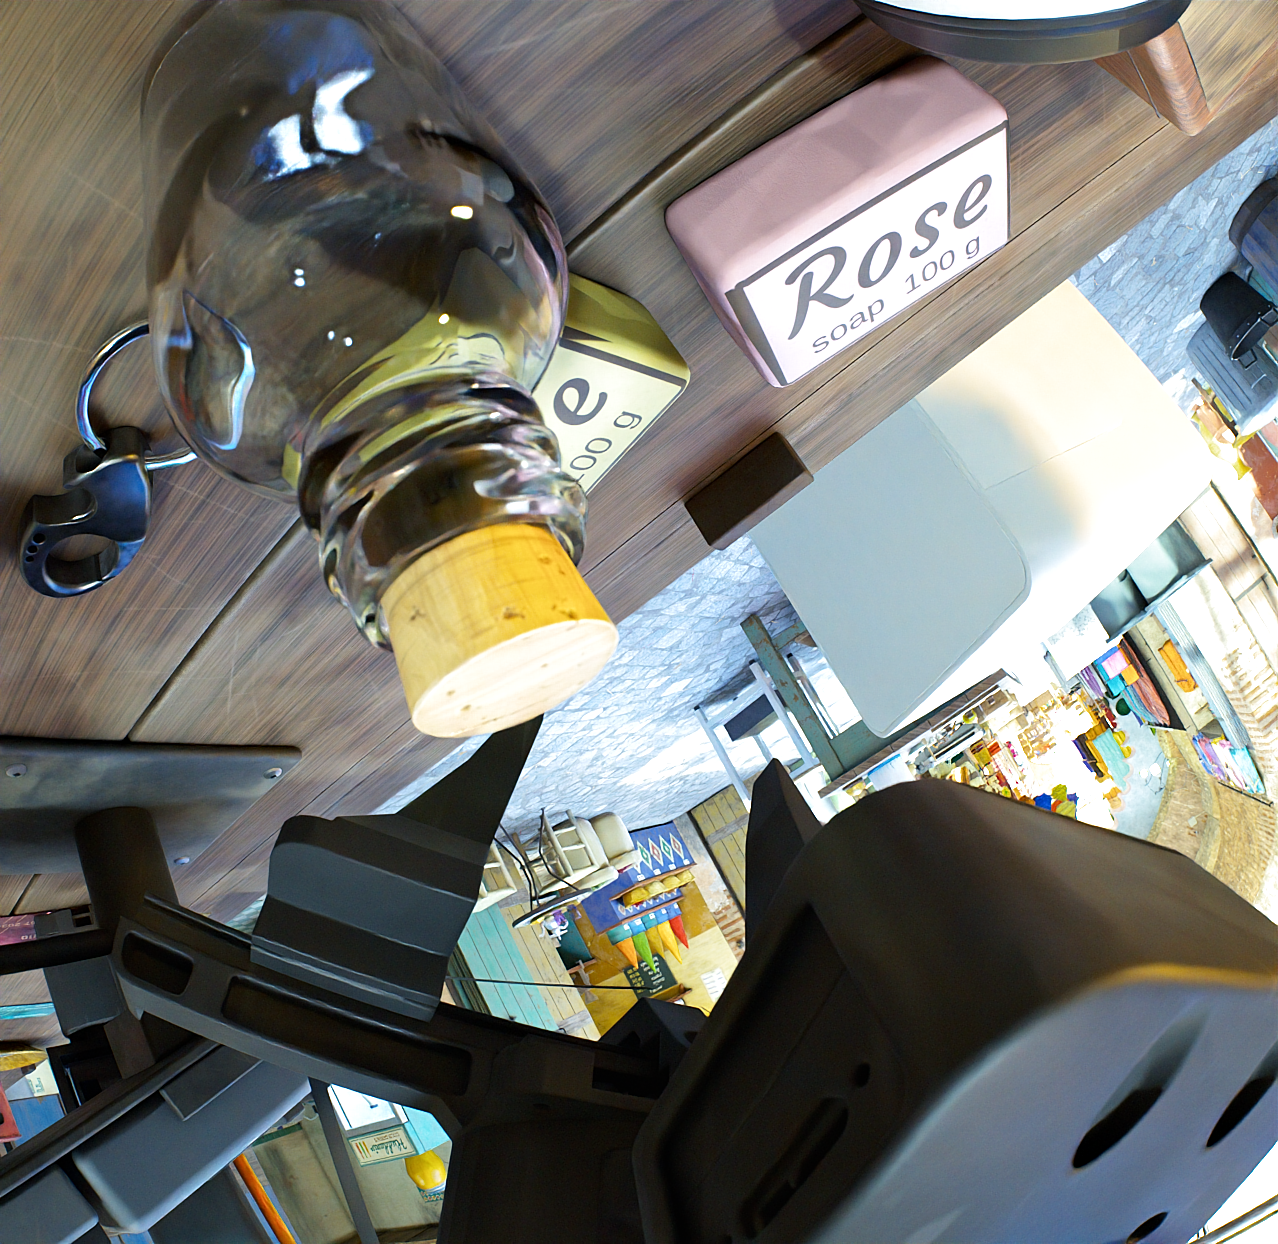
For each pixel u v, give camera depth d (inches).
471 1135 3.81
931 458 31.49
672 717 162.39
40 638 6.49
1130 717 548.71
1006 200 6.08
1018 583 29.27
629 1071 4.14
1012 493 29.34
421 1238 141.21
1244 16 3.94
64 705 7.53
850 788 118.97
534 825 190.09
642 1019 4.59
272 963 4.14
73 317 4.22
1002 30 2.99
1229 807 334.73
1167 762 479.74
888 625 40.00
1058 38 2.94
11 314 3.88
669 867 266.19
